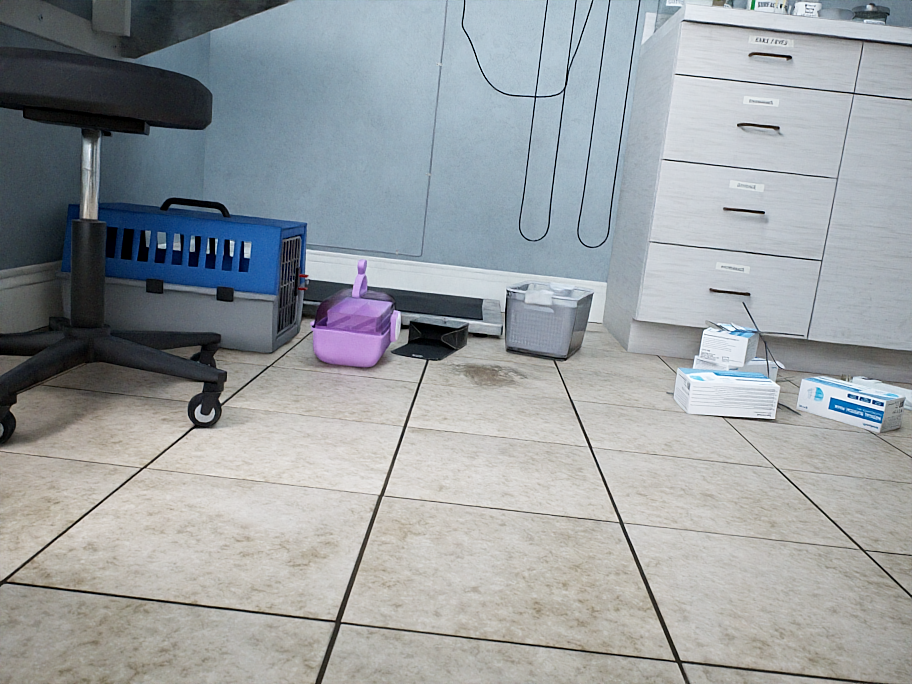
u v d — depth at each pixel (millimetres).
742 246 2117
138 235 1700
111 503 922
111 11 1808
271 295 1685
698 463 1310
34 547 802
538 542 942
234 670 641
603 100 2616
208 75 2643
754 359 1944
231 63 2635
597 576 872
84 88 1056
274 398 1418
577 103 2621
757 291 2138
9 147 1589
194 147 2590
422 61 2613
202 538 861
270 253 1696
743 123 2029
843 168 2072
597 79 2605
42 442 1087
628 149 2593
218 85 2649
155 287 1683
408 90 2631
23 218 1666
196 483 1006
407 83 2627
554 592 826
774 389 1617
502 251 2718
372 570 831
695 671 710
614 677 688
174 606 723
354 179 2691
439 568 851
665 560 931
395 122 2652
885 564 986
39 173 1707
